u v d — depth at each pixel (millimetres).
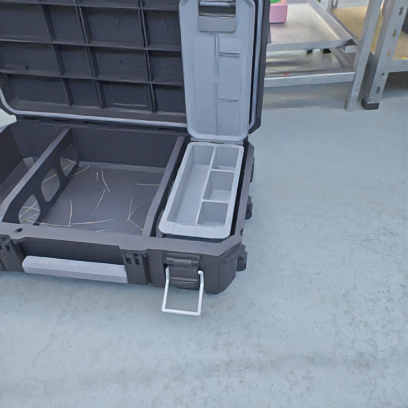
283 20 1256
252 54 722
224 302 700
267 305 694
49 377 611
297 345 640
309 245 795
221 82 763
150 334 658
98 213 840
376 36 1222
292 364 618
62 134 875
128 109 891
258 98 795
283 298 704
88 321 679
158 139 891
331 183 937
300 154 1026
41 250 706
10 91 903
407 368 613
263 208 877
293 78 1097
